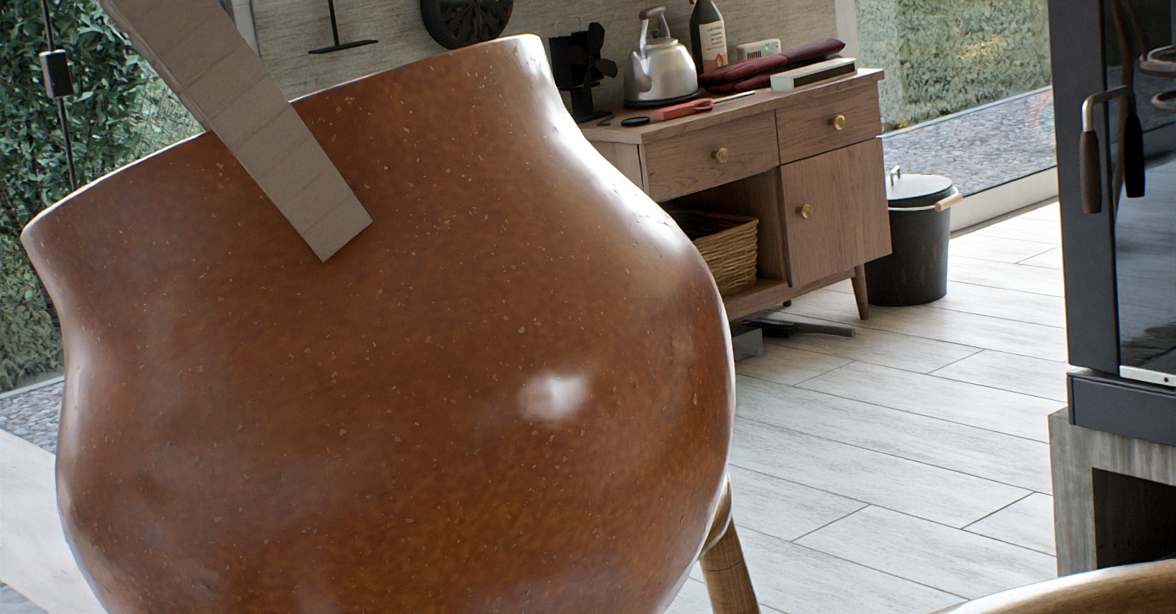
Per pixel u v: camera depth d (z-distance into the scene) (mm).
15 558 1279
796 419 3691
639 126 3806
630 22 4179
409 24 3807
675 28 4266
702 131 3840
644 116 3929
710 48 4213
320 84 3694
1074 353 2361
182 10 384
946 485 3237
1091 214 2280
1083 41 2221
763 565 2998
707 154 3858
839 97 4085
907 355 4014
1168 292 2227
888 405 3702
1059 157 2297
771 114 3960
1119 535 2471
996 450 3374
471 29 3906
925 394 3739
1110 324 2302
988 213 5122
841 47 4185
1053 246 4772
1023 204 5215
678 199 4296
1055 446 2449
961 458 3357
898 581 2869
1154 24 2143
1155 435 2287
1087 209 2217
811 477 3362
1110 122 2228
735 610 1406
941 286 4417
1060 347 3928
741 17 4392
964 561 2910
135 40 430
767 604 2849
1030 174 5230
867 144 4163
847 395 3798
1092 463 2406
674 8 4256
